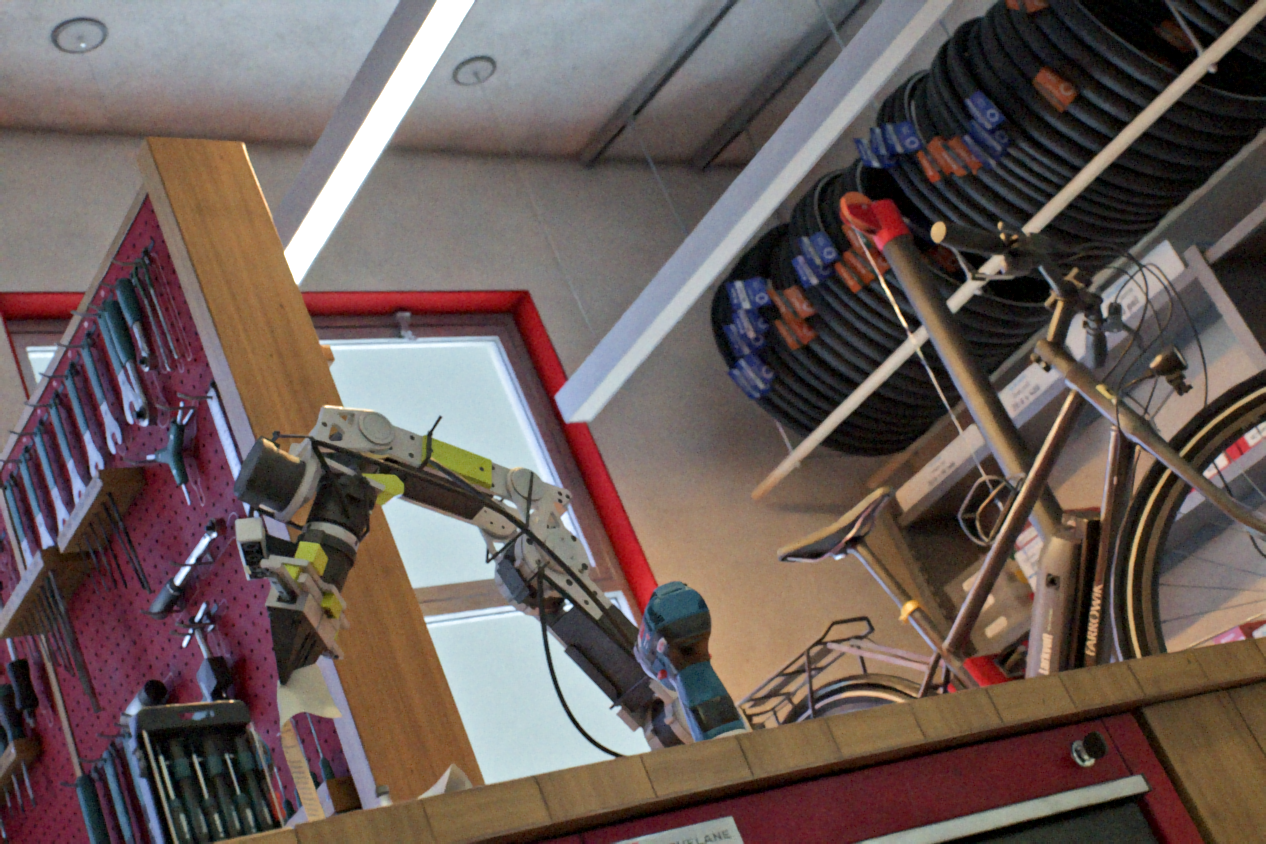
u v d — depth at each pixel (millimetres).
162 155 2562
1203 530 4964
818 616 5250
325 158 3617
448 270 5292
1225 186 4940
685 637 1717
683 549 5134
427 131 5435
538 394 5338
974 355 3863
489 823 1393
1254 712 1957
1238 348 4930
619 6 5203
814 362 4990
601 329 5473
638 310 4656
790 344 4928
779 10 5502
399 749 2216
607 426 5257
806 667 3579
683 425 5416
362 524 1935
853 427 5097
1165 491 2990
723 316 5236
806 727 1605
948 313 3901
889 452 5251
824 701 3625
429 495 2048
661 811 1517
